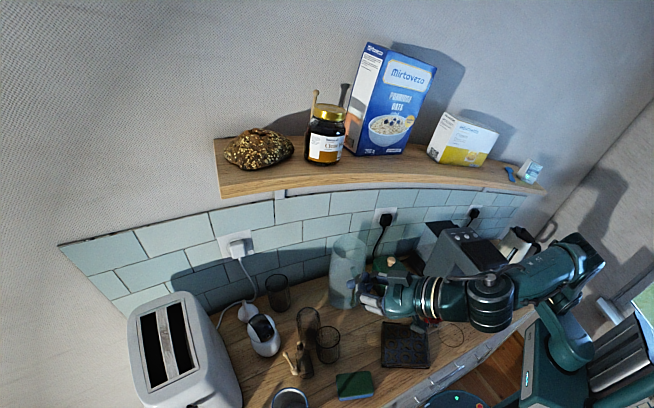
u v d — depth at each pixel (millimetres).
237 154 224
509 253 1161
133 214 183
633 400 566
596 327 1889
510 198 1153
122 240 184
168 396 225
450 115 473
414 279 334
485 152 639
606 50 561
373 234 757
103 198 133
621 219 1467
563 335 663
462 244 752
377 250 837
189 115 169
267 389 475
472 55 412
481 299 304
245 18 129
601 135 1109
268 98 243
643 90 886
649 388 529
